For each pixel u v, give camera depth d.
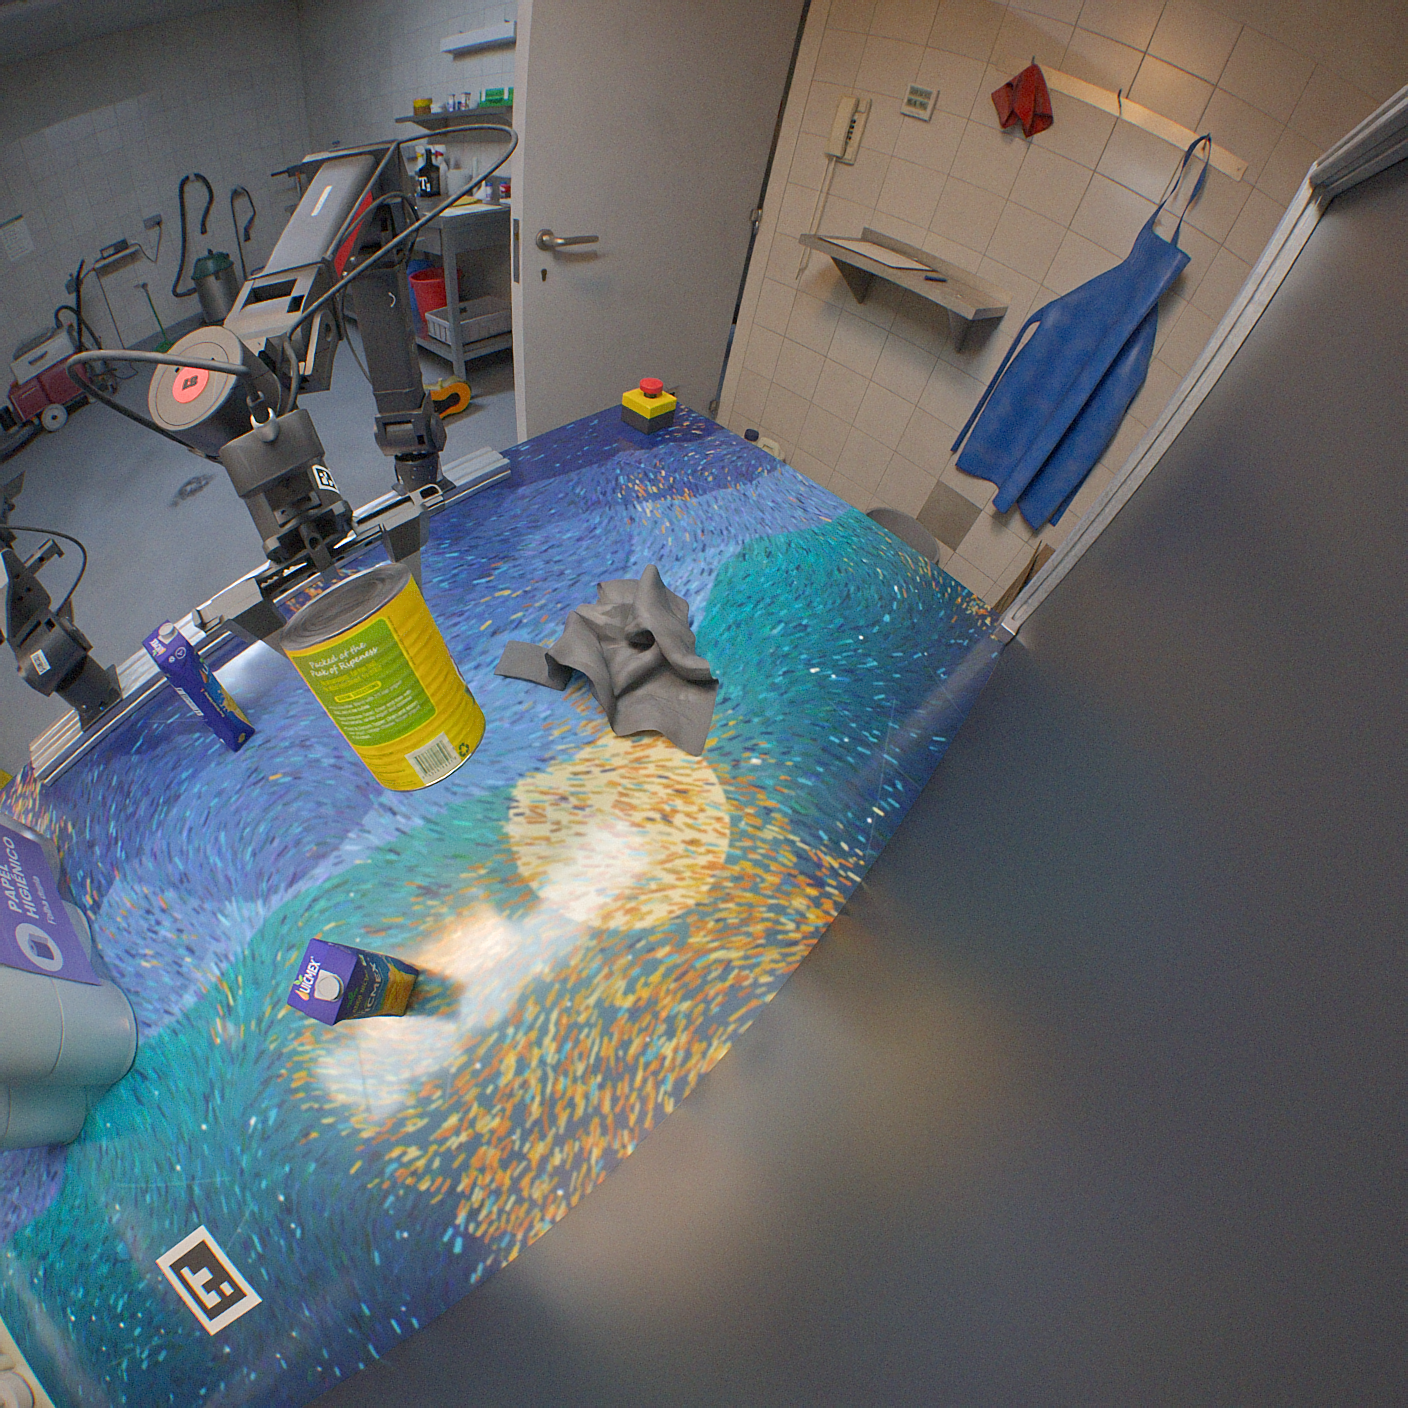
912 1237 0.094
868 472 1.766
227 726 0.447
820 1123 0.191
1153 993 0.095
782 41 0.814
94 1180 0.211
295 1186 0.282
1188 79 0.361
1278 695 0.110
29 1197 0.166
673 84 0.800
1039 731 0.337
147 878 0.386
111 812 0.408
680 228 1.212
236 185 2.261
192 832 0.423
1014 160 0.793
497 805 0.499
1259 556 0.157
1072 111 0.603
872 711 0.620
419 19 1.245
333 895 0.426
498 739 0.535
